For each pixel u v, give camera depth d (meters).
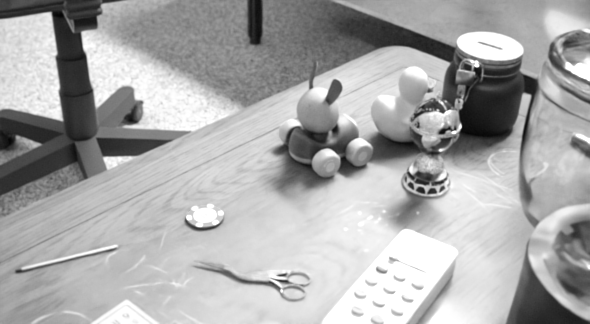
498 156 0.877
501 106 0.884
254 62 2.158
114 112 1.684
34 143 1.764
